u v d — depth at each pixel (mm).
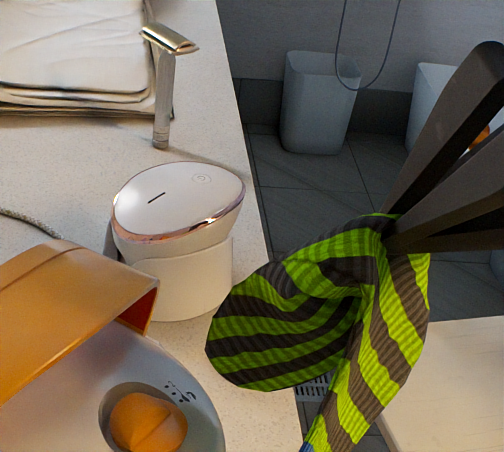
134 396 361
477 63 281
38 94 730
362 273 300
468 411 593
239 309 352
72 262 379
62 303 354
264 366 376
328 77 2392
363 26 2479
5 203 632
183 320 553
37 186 651
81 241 605
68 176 665
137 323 419
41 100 726
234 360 377
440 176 303
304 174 2483
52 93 733
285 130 2538
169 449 352
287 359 369
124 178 669
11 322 345
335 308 337
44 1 877
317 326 341
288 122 2510
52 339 337
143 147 707
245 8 2430
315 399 1818
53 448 348
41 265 376
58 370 364
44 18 847
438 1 2429
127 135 720
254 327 355
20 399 356
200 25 914
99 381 364
